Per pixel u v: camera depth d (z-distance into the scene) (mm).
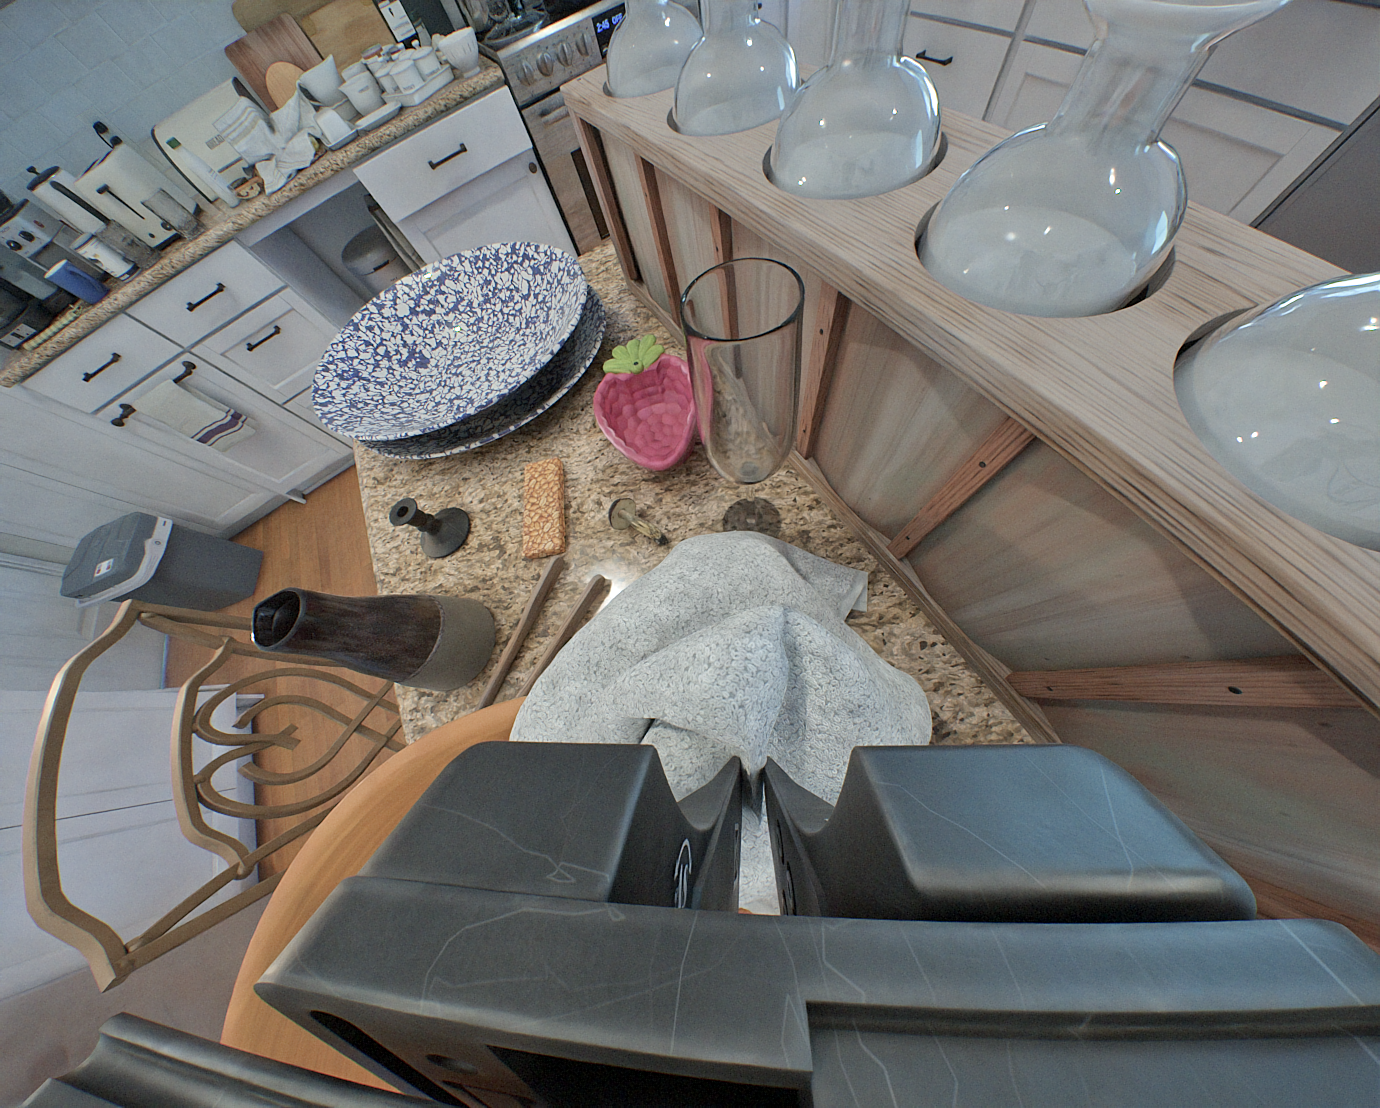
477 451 437
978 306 141
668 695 109
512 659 323
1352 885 118
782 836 73
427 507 419
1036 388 124
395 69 993
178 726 398
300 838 1208
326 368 435
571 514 378
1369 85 604
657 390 381
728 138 225
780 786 85
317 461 1691
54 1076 588
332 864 162
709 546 198
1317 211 735
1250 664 118
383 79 1034
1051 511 154
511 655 321
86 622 1447
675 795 116
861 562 307
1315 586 88
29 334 1009
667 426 383
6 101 905
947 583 247
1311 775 114
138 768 1025
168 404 1204
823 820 61
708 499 355
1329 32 608
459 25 1255
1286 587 92
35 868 269
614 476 385
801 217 181
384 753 1267
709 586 175
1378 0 560
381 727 1305
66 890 799
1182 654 141
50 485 1242
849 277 168
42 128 969
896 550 280
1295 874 137
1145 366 119
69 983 658
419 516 355
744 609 176
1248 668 117
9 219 883
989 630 233
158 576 1364
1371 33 575
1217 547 101
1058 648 195
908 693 148
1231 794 141
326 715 533
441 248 1343
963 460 189
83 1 864
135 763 1024
